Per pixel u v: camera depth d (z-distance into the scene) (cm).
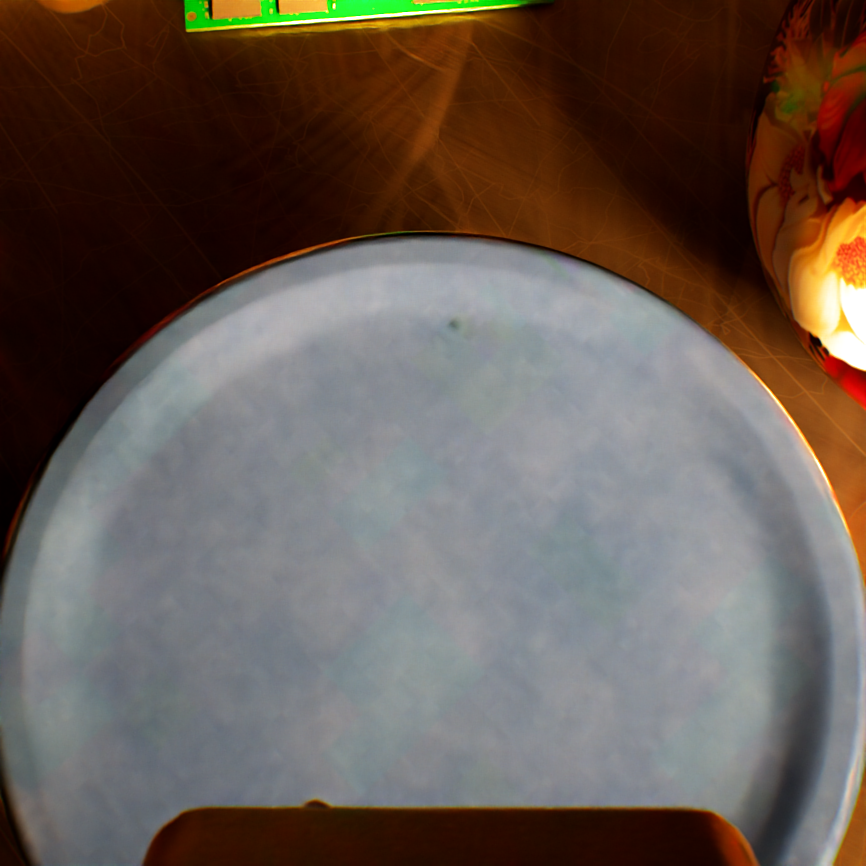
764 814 25.7
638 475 27.1
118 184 38.6
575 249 37.9
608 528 26.9
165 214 38.4
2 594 26.6
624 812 10.9
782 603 26.5
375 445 27.3
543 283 27.6
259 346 27.7
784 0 39.1
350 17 39.2
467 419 27.4
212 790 26.1
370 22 39.3
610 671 26.4
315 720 26.3
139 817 26.1
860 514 36.3
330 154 38.6
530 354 27.6
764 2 39.1
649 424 27.3
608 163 38.3
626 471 27.1
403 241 27.8
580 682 26.4
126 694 26.5
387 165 38.5
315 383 27.6
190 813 11.0
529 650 26.5
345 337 27.8
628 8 39.2
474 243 27.8
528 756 26.1
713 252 37.8
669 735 26.1
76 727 26.4
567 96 38.8
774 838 25.5
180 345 27.5
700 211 38.0
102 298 38.0
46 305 38.0
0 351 37.7
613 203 38.1
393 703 26.4
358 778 26.1
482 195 38.3
